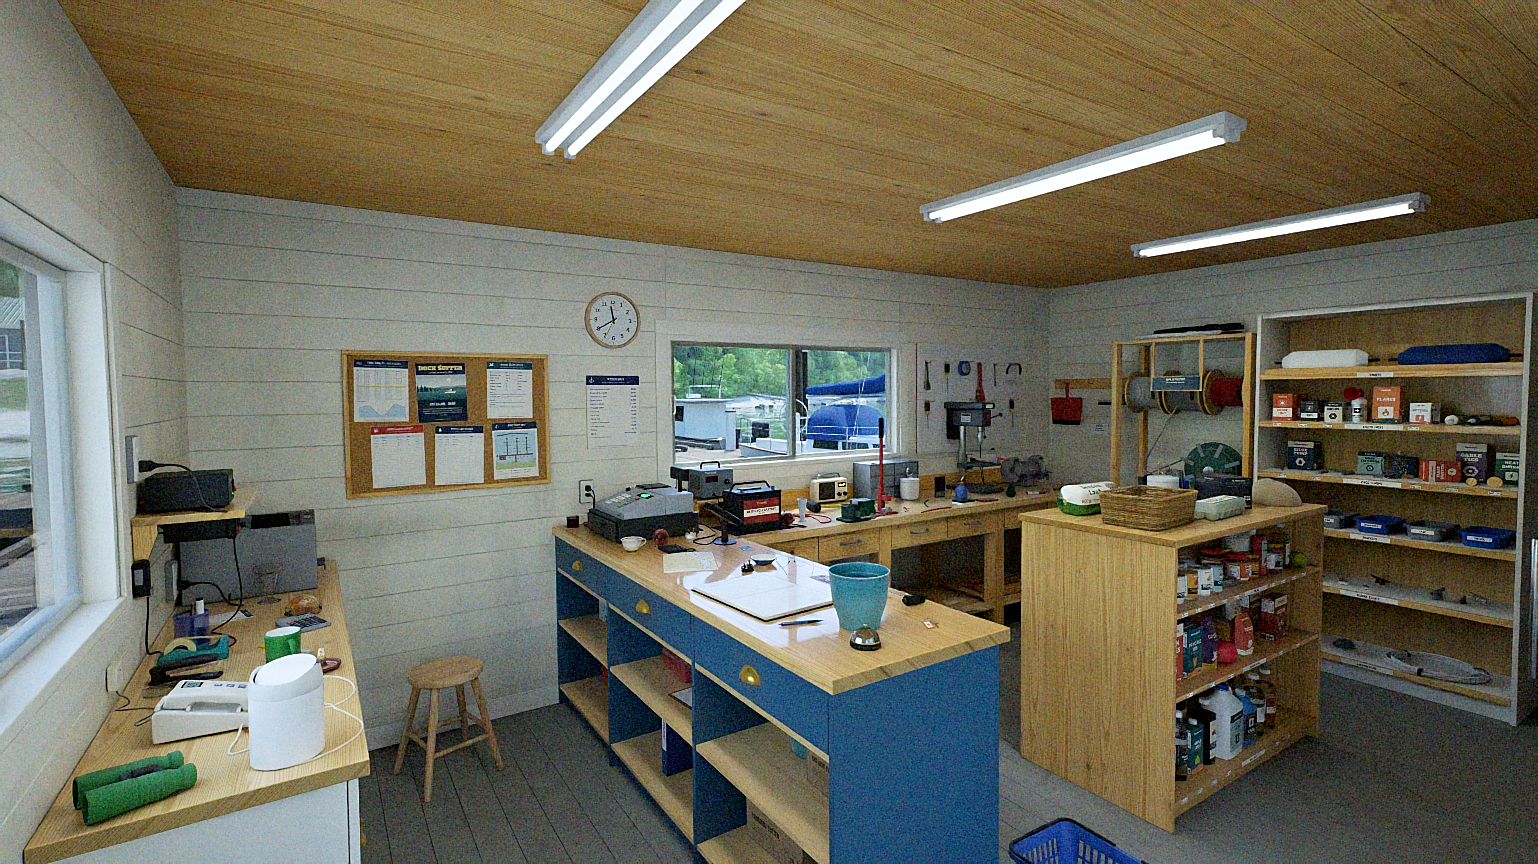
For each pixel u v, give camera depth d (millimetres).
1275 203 3183
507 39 1640
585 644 3294
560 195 2932
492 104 2007
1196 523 2814
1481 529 3673
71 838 1175
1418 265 3913
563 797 2821
